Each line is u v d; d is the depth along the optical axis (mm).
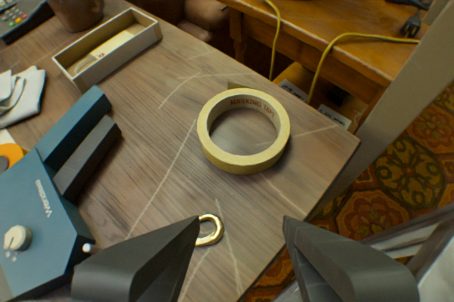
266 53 974
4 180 230
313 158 263
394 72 347
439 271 206
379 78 356
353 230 921
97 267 70
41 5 409
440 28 205
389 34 392
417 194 970
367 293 60
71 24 384
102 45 365
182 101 308
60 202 216
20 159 241
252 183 253
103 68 328
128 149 279
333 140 272
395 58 362
